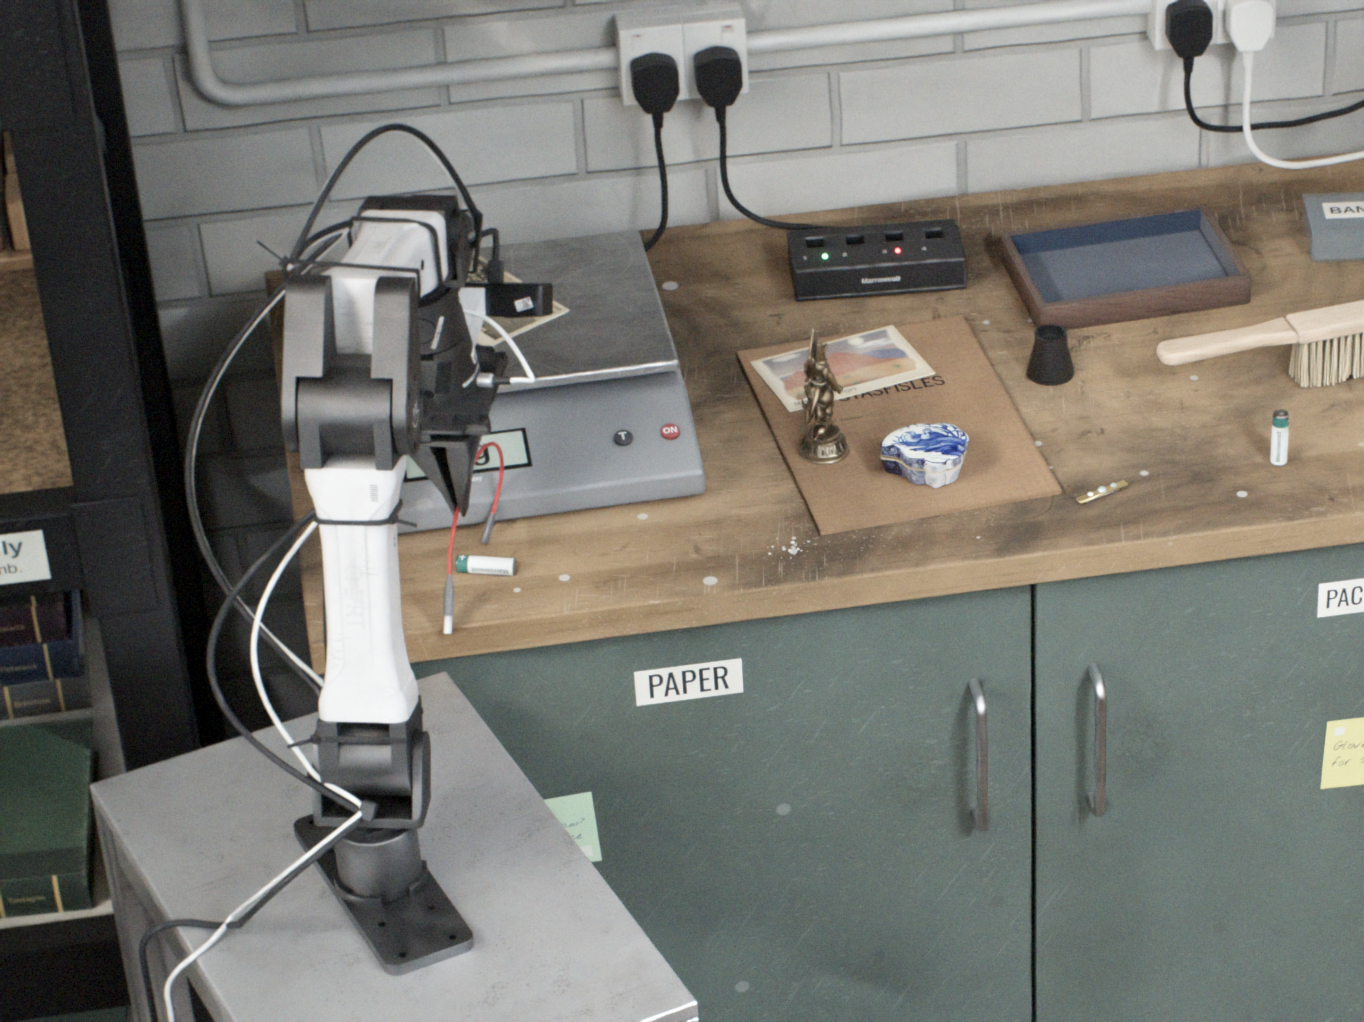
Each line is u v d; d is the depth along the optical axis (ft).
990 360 11.386
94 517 9.905
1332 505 10.786
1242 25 11.900
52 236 9.416
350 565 9.235
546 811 9.927
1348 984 11.921
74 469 9.818
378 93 11.639
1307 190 12.165
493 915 9.604
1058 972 11.639
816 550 10.622
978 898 11.397
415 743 9.452
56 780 11.115
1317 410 11.168
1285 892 11.638
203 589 12.563
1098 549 10.644
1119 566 10.694
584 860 9.771
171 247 11.802
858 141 12.080
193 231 11.785
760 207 12.148
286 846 9.819
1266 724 11.229
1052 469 10.932
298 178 11.753
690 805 10.964
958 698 10.935
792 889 11.228
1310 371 11.223
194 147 11.619
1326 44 12.223
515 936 9.541
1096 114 12.201
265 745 10.148
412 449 9.164
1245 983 11.828
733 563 10.575
